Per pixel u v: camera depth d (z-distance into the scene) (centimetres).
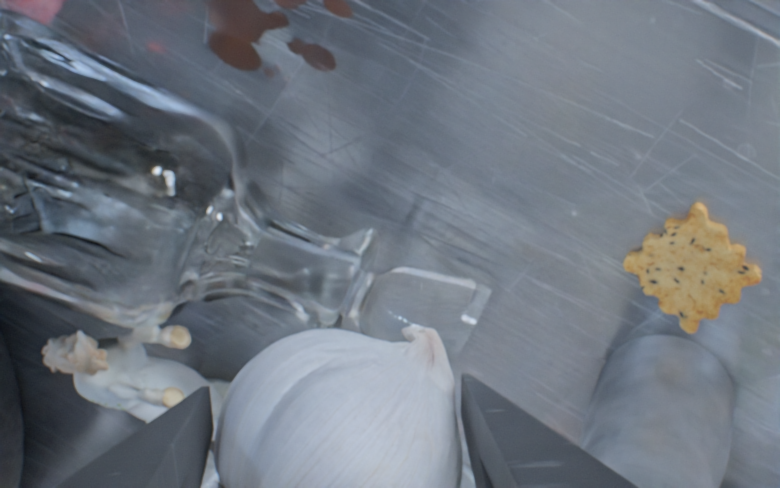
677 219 42.0
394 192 45.3
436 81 42.7
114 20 46.0
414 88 43.1
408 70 42.9
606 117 41.2
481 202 44.3
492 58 41.7
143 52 46.2
